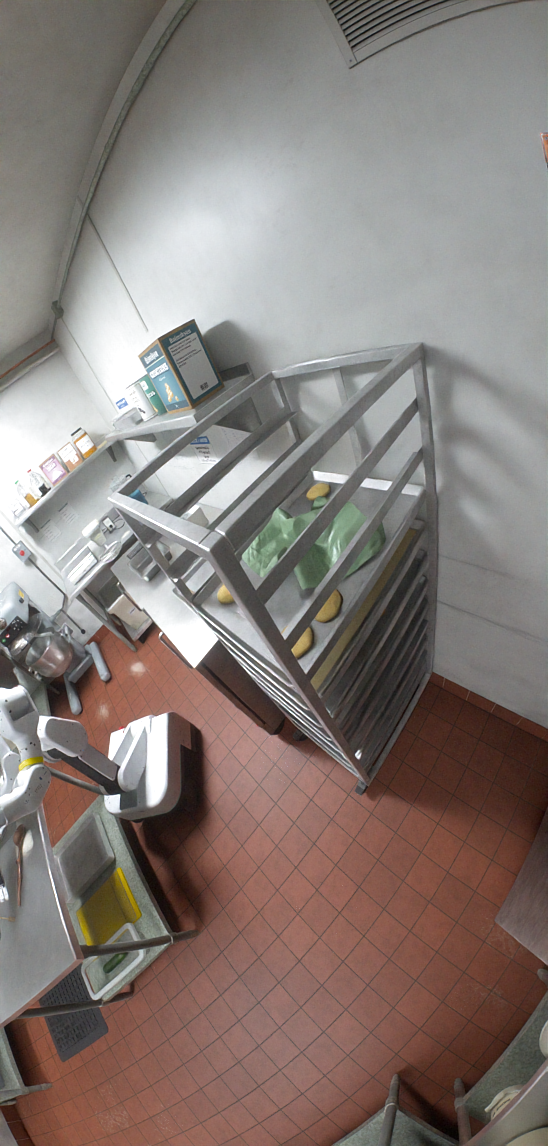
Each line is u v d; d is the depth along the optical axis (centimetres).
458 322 48.8
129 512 57.2
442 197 33.9
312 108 31.8
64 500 264.2
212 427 145.4
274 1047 63.6
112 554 238.7
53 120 38.1
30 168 50.8
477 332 47.5
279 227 57.1
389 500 65.1
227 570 35.4
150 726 172.7
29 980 48.7
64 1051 60.2
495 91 14.9
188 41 24.5
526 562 72.1
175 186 61.0
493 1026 41.9
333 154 37.9
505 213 29.2
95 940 99.8
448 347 53.9
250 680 137.7
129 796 153.8
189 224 69.5
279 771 162.0
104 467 283.0
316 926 100.9
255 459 139.0
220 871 133.2
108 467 285.8
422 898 93.2
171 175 58.5
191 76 32.6
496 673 111.7
